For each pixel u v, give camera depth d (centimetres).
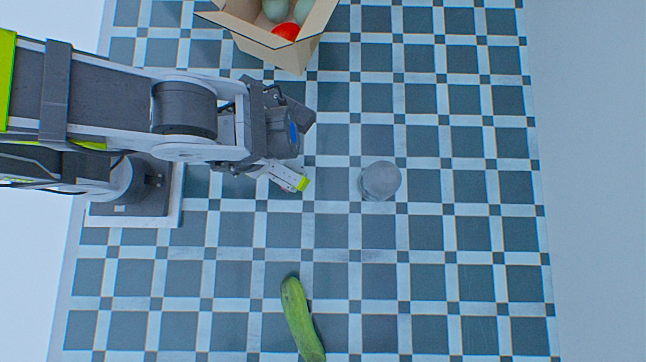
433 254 52.5
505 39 59.8
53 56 18.1
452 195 54.3
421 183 54.6
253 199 53.7
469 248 52.8
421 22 60.2
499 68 58.7
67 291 51.0
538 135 55.8
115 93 20.3
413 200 54.1
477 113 57.0
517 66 58.8
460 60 58.9
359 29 59.7
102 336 49.6
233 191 53.9
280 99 34.7
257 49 54.8
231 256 52.0
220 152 24.2
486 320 50.8
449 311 50.9
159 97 22.4
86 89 19.3
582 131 46.3
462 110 57.1
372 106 57.0
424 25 60.1
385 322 50.5
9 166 27.4
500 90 57.9
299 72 56.1
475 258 52.5
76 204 53.5
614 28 41.5
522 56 59.2
